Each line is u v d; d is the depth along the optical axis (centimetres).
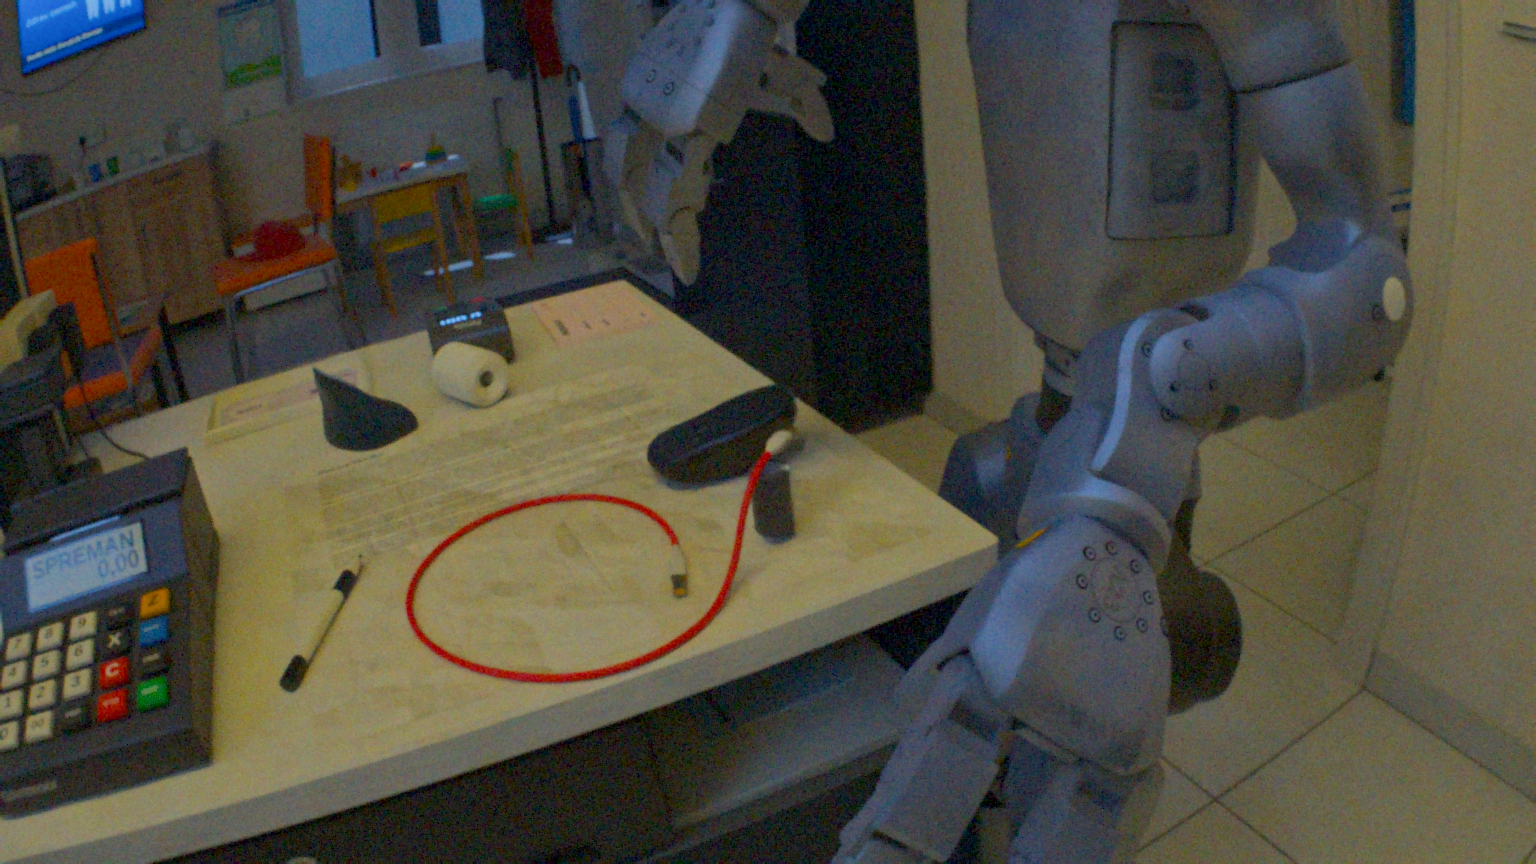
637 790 54.9
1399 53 260.6
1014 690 30.4
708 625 53.8
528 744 49.0
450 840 50.0
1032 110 52.4
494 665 51.4
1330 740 135.1
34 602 47.8
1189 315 39.5
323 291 431.2
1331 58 38.5
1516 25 89.6
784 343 237.6
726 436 66.3
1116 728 31.2
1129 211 50.7
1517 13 88.0
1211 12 40.2
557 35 464.7
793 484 67.3
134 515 52.8
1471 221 107.4
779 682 71.1
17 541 50.0
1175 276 53.6
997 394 220.6
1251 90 41.4
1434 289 115.2
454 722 47.2
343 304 388.6
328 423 79.0
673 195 52.4
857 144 210.5
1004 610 31.7
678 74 50.2
